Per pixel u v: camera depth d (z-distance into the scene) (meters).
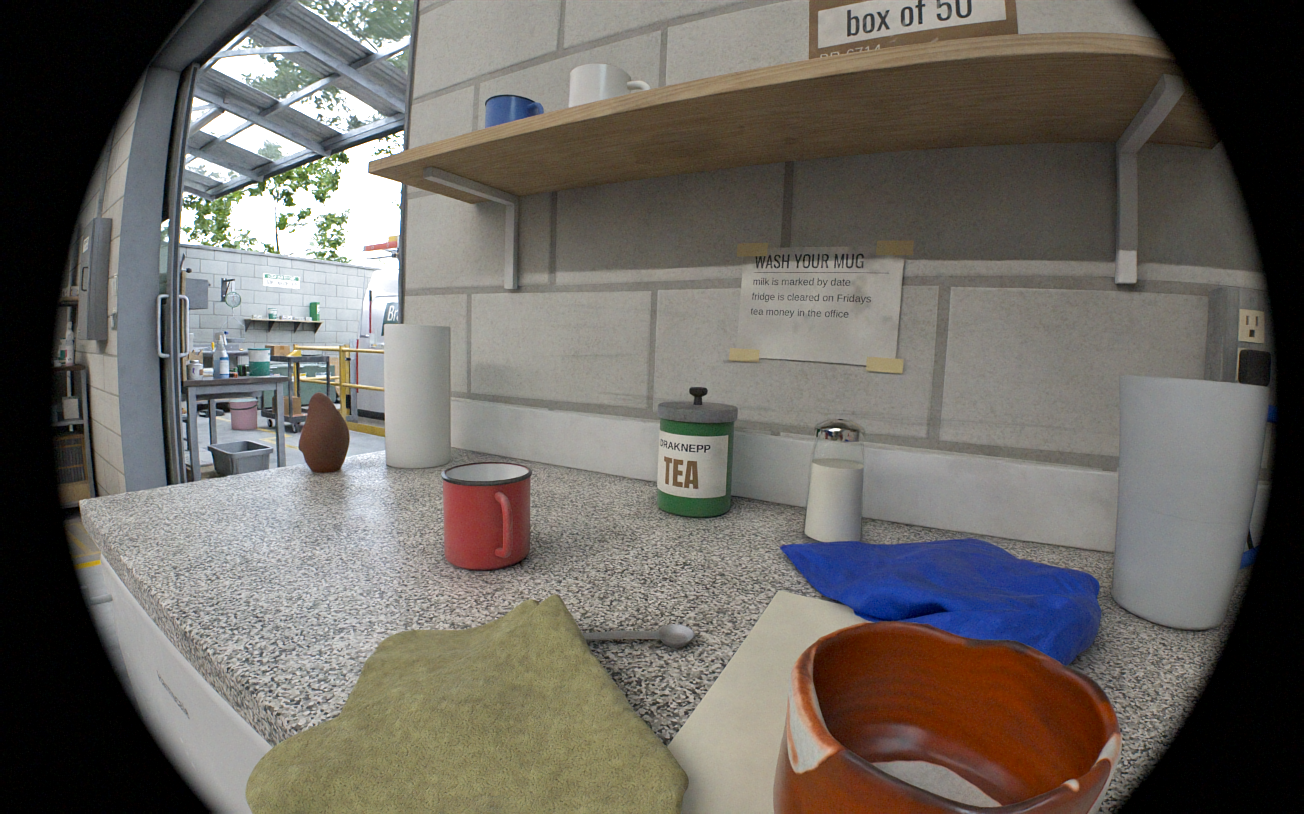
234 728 0.324
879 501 0.657
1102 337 0.549
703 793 0.232
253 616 0.355
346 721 0.256
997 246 0.594
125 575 0.409
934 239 0.626
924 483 0.631
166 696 0.423
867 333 0.668
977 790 0.209
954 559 0.460
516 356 0.947
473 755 0.239
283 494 0.652
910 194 0.634
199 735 0.380
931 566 0.436
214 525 0.522
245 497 0.626
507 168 0.761
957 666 0.233
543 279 0.906
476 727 0.255
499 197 0.874
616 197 0.829
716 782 0.239
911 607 0.370
